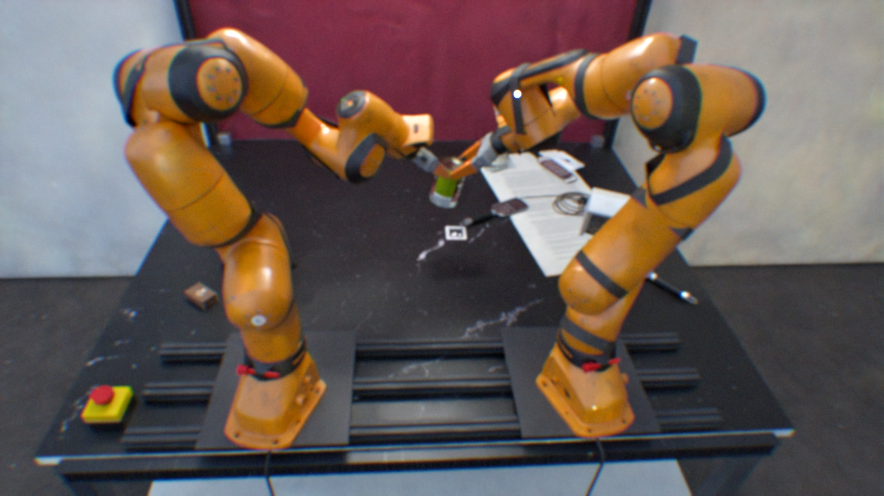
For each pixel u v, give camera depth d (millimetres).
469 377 1184
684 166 766
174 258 1493
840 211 2584
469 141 2185
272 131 2036
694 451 1120
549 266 1540
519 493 1527
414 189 1826
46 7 1745
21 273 2429
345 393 1129
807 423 2031
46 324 2241
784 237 2664
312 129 1087
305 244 1568
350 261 1518
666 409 1176
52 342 2168
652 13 1916
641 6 1792
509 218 1718
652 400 1193
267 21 1789
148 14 1785
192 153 750
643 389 1172
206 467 1027
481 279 1484
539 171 1959
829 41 2033
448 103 2013
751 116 780
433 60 1911
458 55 1904
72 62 1863
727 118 747
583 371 1057
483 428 1086
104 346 1240
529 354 1235
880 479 1861
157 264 1470
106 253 2396
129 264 2445
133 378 1175
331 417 1082
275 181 1826
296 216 1674
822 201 2535
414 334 1315
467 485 1539
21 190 2162
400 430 1073
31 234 2300
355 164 1049
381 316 1357
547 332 1291
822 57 2072
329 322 1333
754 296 2584
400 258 1538
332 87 1940
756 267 2760
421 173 1910
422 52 1885
